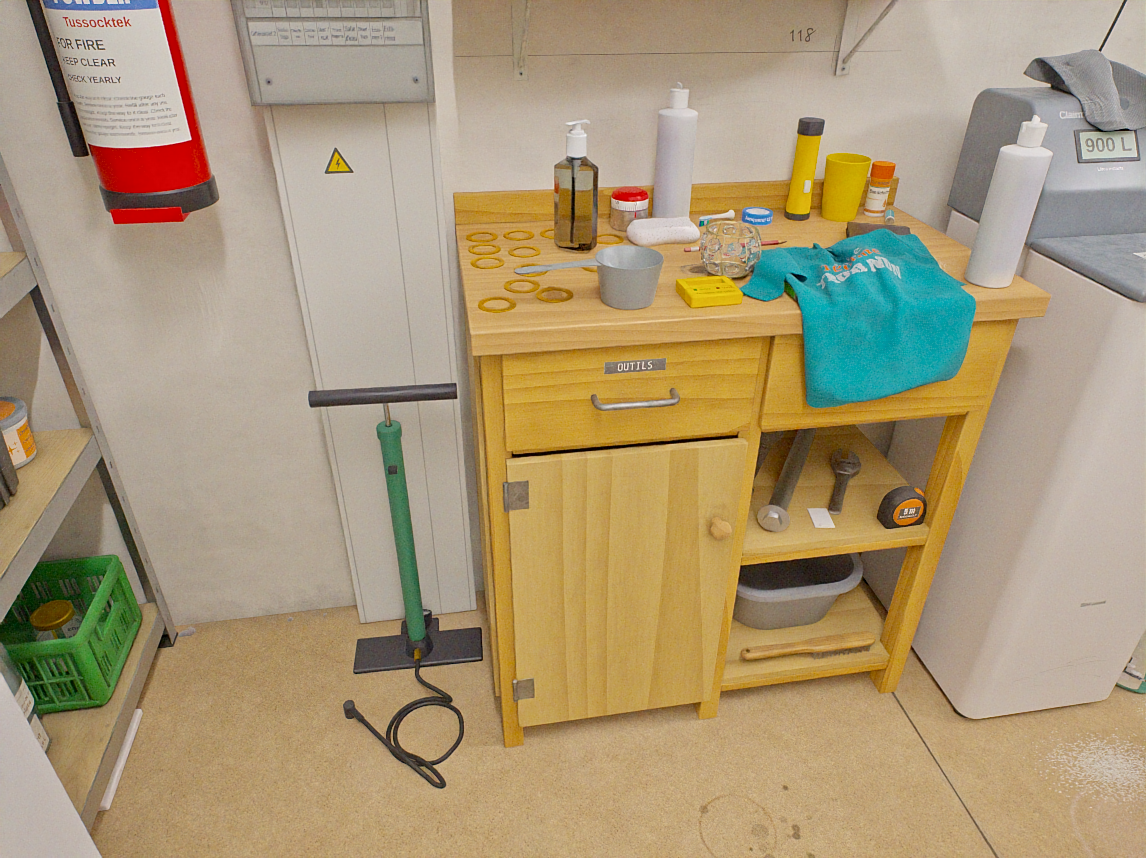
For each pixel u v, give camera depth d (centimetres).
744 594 146.9
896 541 134.4
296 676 158.4
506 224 133.4
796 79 132.2
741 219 136.8
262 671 159.4
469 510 167.2
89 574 149.0
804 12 126.9
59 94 105.3
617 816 133.9
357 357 137.5
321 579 169.9
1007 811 135.6
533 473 111.4
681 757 143.7
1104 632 141.1
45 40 102.2
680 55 127.0
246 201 127.1
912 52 133.2
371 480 151.3
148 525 155.4
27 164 119.1
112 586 144.2
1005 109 124.5
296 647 164.8
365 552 160.1
